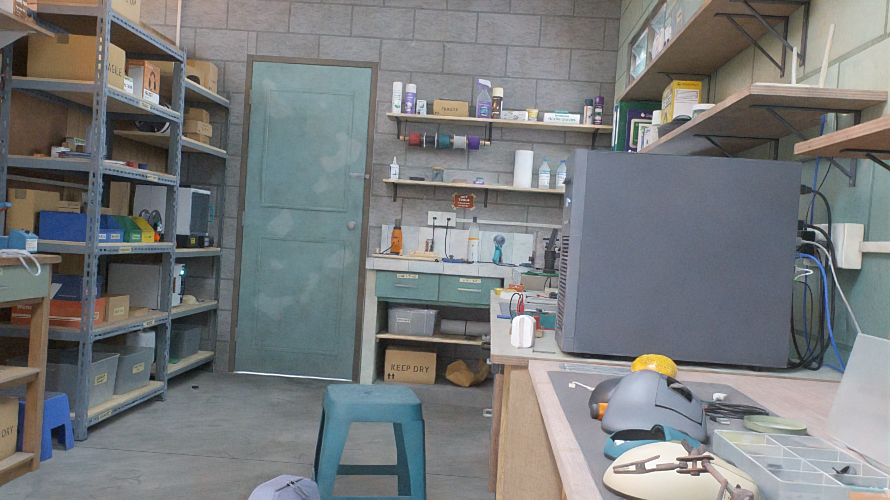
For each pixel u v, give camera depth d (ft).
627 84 15.603
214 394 15.109
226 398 14.831
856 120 5.428
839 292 5.534
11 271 9.181
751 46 7.866
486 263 15.931
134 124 14.810
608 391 3.452
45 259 9.793
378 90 17.164
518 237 17.024
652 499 2.244
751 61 7.832
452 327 16.322
